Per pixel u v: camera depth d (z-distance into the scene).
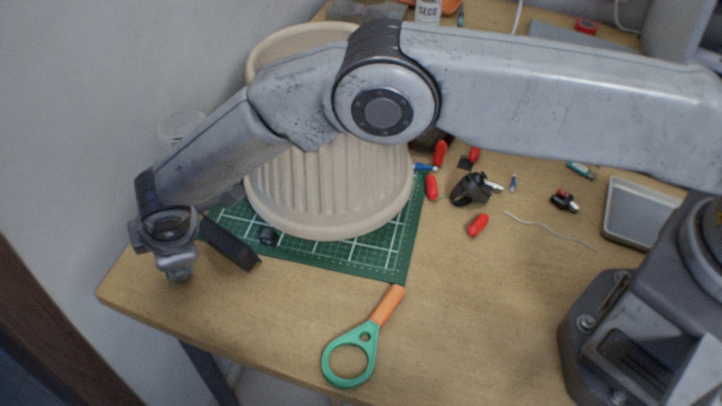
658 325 0.406
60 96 0.524
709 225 0.391
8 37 0.424
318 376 0.566
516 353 0.587
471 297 0.641
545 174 0.794
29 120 0.486
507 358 0.583
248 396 1.281
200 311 0.618
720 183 0.316
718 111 0.273
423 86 0.293
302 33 0.640
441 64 0.288
